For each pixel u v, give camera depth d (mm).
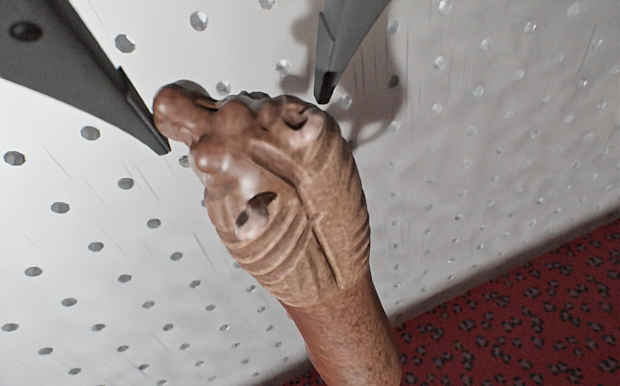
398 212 481
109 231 335
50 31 67
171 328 445
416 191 470
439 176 469
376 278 556
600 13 409
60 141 276
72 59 74
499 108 437
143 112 101
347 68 329
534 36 392
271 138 101
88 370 431
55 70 75
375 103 364
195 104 102
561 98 469
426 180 464
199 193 347
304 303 137
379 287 575
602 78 476
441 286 652
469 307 678
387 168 425
